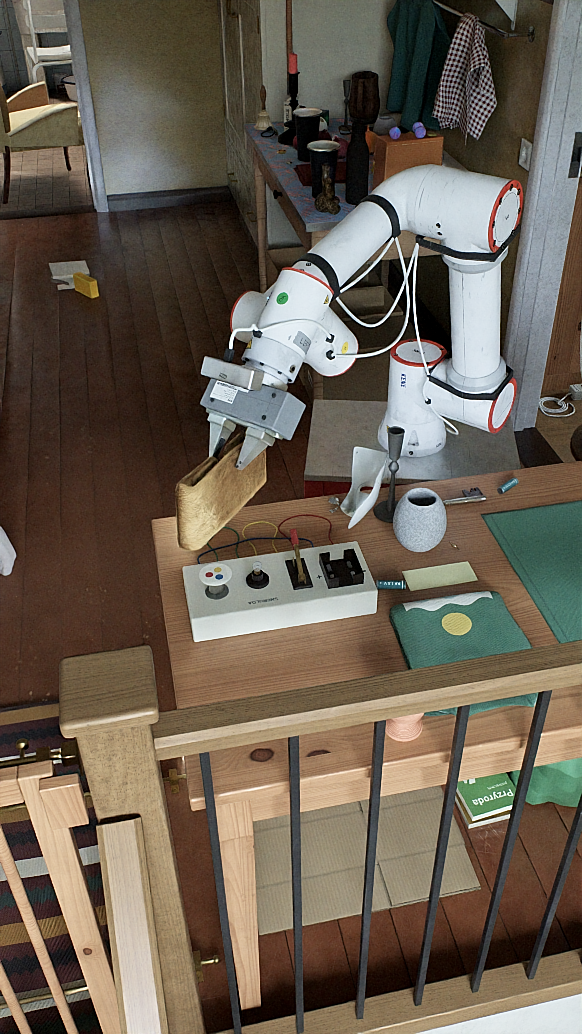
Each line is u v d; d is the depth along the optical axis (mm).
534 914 1843
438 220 1483
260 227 3941
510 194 1450
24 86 7477
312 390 3252
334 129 3637
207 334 3925
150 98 4865
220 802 1203
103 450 3214
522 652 1122
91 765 994
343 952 1786
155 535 1626
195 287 4319
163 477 3078
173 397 3502
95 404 3467
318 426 2022
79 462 3156
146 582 2657
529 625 1436
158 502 2966
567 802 2010
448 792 1240
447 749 1247
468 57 2902
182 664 1378
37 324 4022
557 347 3393
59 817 1054
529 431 3273
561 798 1982
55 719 2241
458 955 1779
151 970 1017
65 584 2654
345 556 1481
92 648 2448
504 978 1684
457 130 3303
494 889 1452
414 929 1821
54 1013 1690
